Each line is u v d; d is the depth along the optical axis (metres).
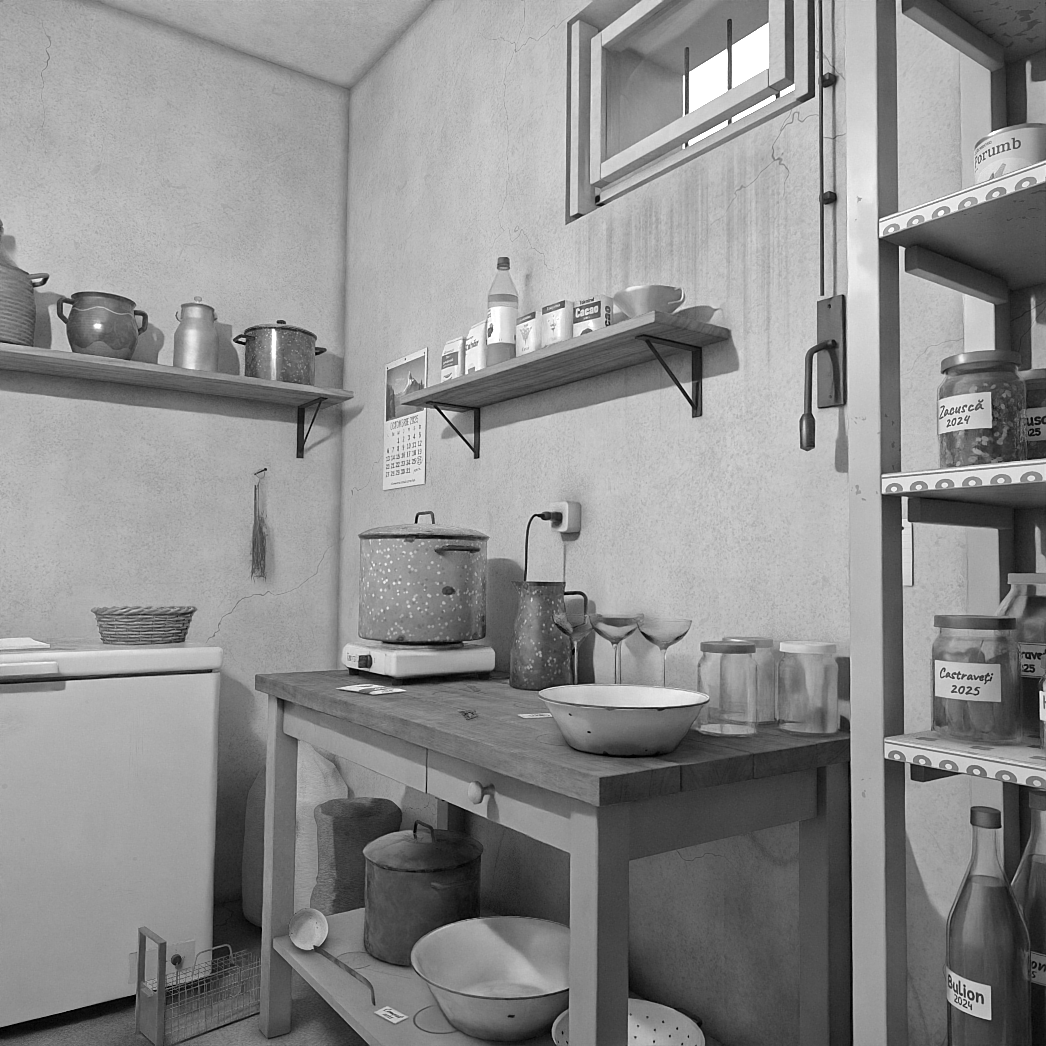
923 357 1.323
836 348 1.439
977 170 1.020
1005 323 1.202
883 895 0.999
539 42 2.182
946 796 1.267
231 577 2.836
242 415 2.876
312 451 3.009
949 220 0.979
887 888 0.999
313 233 3.040
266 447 2.918
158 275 2.741
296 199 3.009
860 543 1.040
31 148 2.552
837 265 1.453
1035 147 0.975
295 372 2.743
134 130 2.717
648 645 1.780
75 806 2.026
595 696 1.344
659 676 1.751
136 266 2.705
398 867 1.851
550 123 2.130
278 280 2.962
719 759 1.170
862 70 1.064
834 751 1.312
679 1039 1.438
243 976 2.276
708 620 1.652
